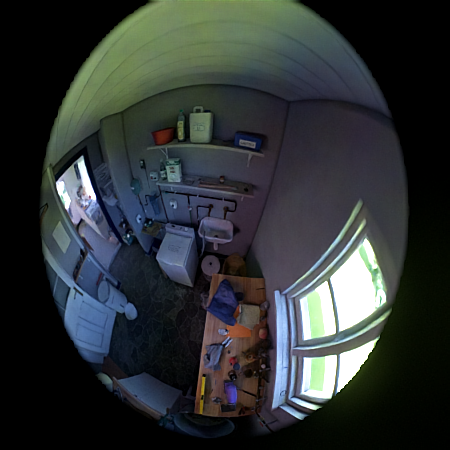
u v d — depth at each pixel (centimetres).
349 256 23.6
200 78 52.0
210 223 154.8
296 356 29.1
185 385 48.8
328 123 28.4
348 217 22.2
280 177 91.8
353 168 18.5
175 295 147.9
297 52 10.0
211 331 64.7
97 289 64.1
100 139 80.8
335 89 12.5
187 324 120.6
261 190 120.4
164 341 92.3
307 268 43.9
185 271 122.7
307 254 46.4
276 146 91.1
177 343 96.3
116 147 79.7
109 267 133.6
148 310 117.4
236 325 69.2
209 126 73.8
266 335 57.7
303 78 21.9
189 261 135.1
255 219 145.2
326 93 19.8
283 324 49.2
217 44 16.9
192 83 61.3
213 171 114.3
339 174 27.0
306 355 21.3
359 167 15.2
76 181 121.0
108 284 78.9
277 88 47.8
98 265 78.4
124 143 91.9
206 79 54.7
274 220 98.8
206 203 139.0
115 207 160.2
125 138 90.3
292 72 22.4
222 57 25.9
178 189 131.1
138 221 145.6
